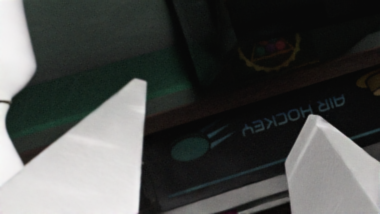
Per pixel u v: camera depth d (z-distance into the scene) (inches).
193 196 100.17
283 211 164.73
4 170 14.19
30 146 24.97
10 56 14.10
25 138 23.83
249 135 101.79
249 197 101.02
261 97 29.28
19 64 14.30
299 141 4.81
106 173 3.44
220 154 101.09
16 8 14.55
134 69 24.67
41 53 22.10
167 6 21.57
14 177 3.17
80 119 23.74
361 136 103.60
